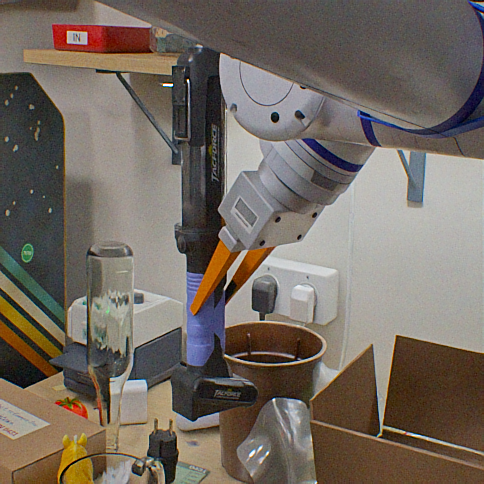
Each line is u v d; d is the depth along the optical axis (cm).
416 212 129.2
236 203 85.1
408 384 98.9
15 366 148.1
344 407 89.9
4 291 143.7
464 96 55.3
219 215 92.5
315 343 120.8
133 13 31.9
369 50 42.2
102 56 124.7
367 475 78.2
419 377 98.5
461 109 56.6
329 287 134.9
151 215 156.7
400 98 49.4
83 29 131.2
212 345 93.9
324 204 84.1
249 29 34.9
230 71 68.0
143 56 127.1
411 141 64.5
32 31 166.0
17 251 145.1
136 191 157.8
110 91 157.7
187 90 88.7
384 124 61.7
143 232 158.3
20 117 141.9
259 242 85.0
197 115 89.1
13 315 146.2
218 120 91.1
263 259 94.1
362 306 136.3
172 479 109.6
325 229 137.9
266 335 125.3
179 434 128.9
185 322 156.0
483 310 125.8
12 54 169.7
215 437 128.4
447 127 58.5
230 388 95.0
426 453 73.5
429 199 127.9
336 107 65.6
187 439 127.4
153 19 32.5
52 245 152.2
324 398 85.4
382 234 132.7
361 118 65.1
